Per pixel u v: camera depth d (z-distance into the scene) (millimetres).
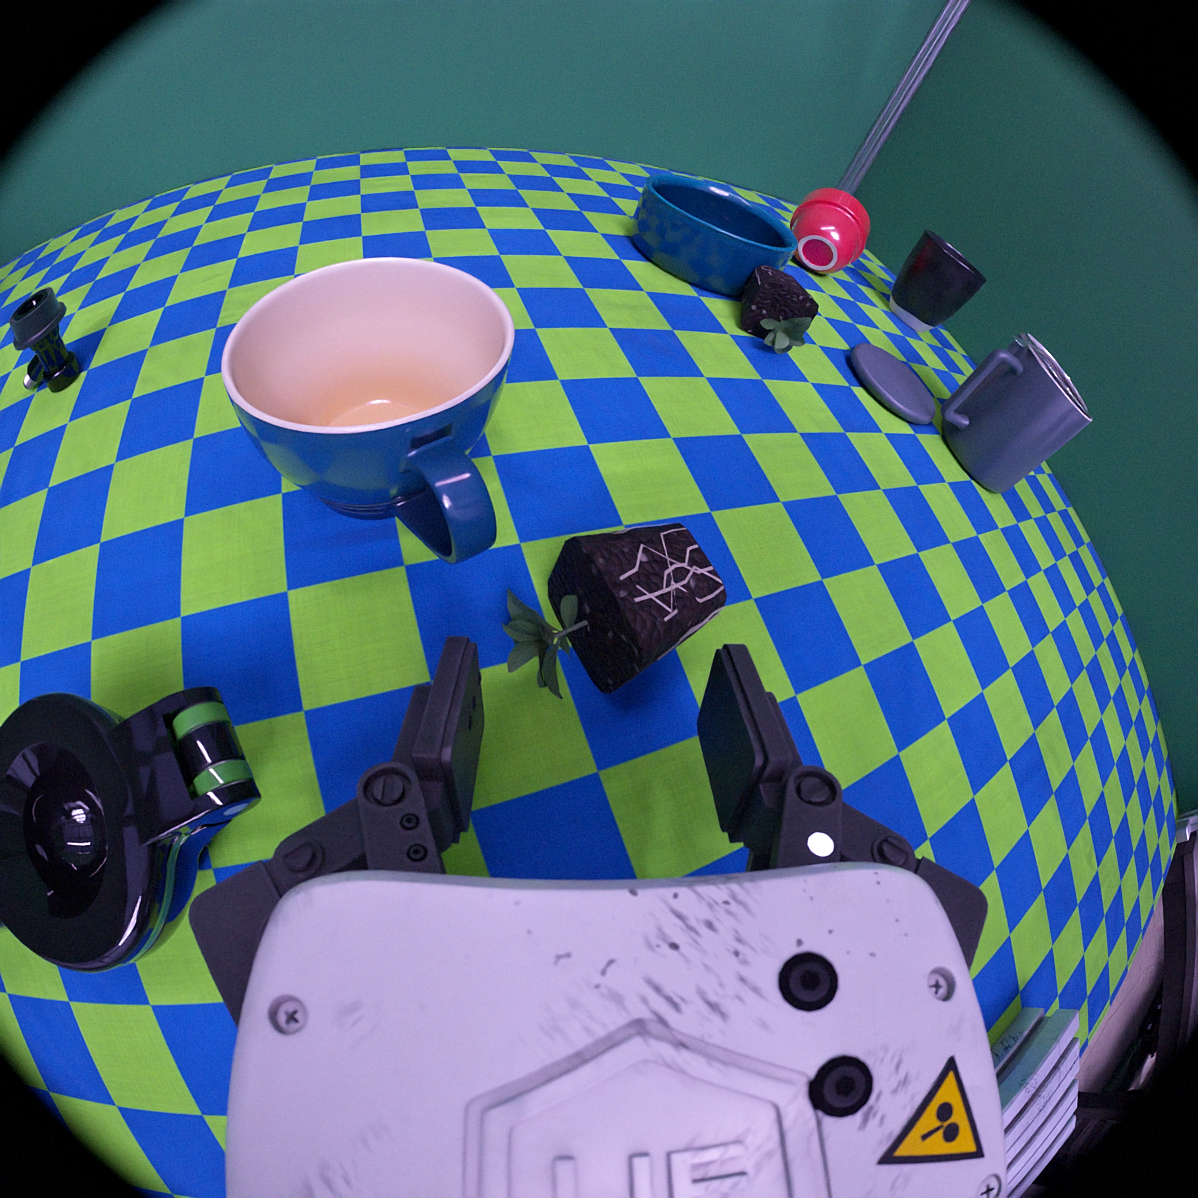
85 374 170
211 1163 61
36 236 193
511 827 149
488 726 161
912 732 204
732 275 301
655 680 183
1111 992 161
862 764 190
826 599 221
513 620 165
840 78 342
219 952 58
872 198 490
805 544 232
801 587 220
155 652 138
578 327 261
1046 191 271
